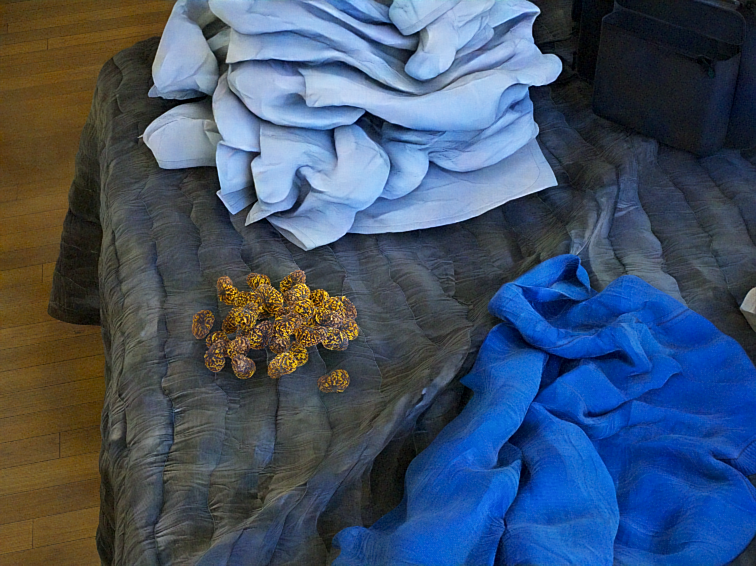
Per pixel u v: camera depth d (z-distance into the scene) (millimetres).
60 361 2108
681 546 929
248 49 1337
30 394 2050
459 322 1180
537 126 1384
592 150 1407
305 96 1302
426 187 1362
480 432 977
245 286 1254
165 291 1263
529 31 1393
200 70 1436
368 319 1209
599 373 1058
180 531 1019
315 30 1317
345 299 1203
